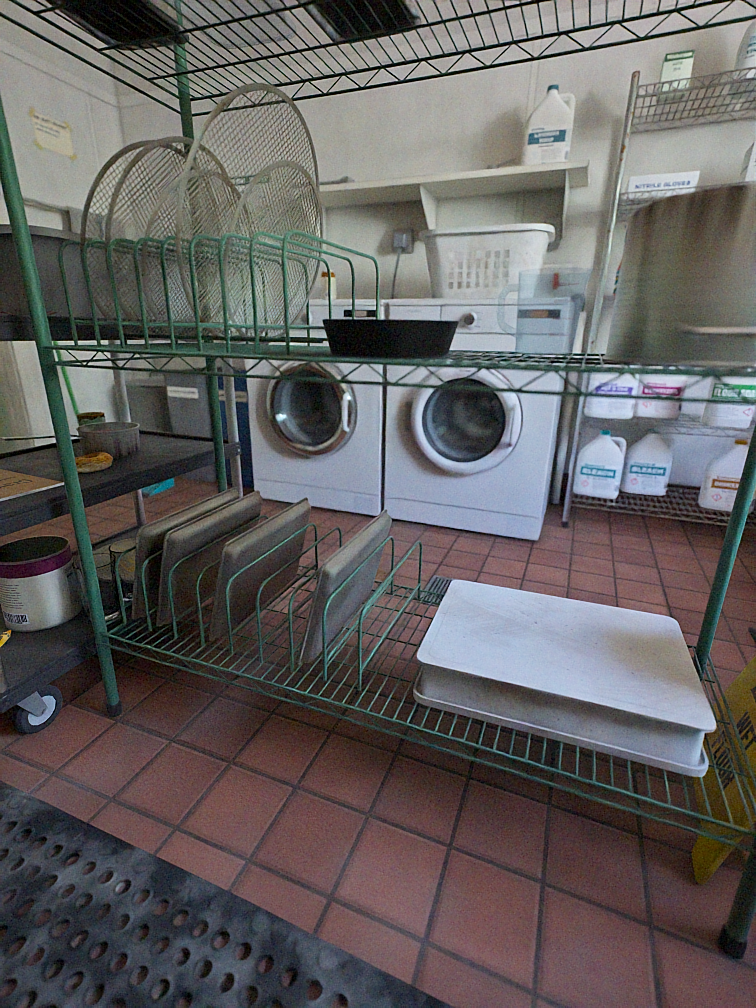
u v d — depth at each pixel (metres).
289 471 2.465
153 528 1.060
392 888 0.812
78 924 0.754
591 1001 0.686
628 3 1.998
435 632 0.948
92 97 2.787
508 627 0.967
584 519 2.401
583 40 2.082
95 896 0.789
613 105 2.106
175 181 0.843
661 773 1.031
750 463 0.920
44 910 0.780
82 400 2.952
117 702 1.153
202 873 0.831
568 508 2.267
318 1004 0.669
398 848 0.873
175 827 0.905
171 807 0.941
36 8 2.489
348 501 2.393
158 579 1.122
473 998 0.686
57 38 2.590
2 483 1.126
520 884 0.822
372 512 2.362
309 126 2.570
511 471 2.059
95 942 0.733
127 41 0.921
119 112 2.934
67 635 1.184
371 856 0.859
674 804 0.965
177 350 0.867
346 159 2.550
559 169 1.990
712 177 2.059
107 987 0.685
